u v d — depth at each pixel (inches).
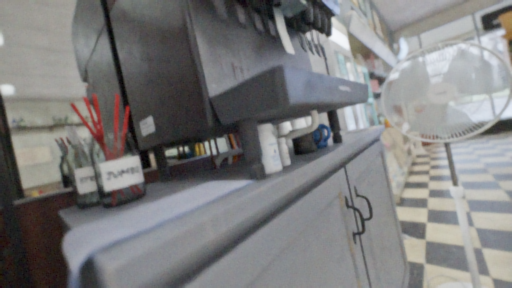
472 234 61.38
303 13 25.19
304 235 18.01
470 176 103.62
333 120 30.78
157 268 8.51
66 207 23.85
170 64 20.10
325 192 21.71
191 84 18.23
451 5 189.40
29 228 21.56
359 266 25.34
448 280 47.76
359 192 30.08
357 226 27.39
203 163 38.16
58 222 23.18
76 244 10.27
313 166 19.76
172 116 21.36
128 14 24.84
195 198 14.76
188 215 11.40
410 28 215.11
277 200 16.17
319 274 18.44
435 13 199.55
